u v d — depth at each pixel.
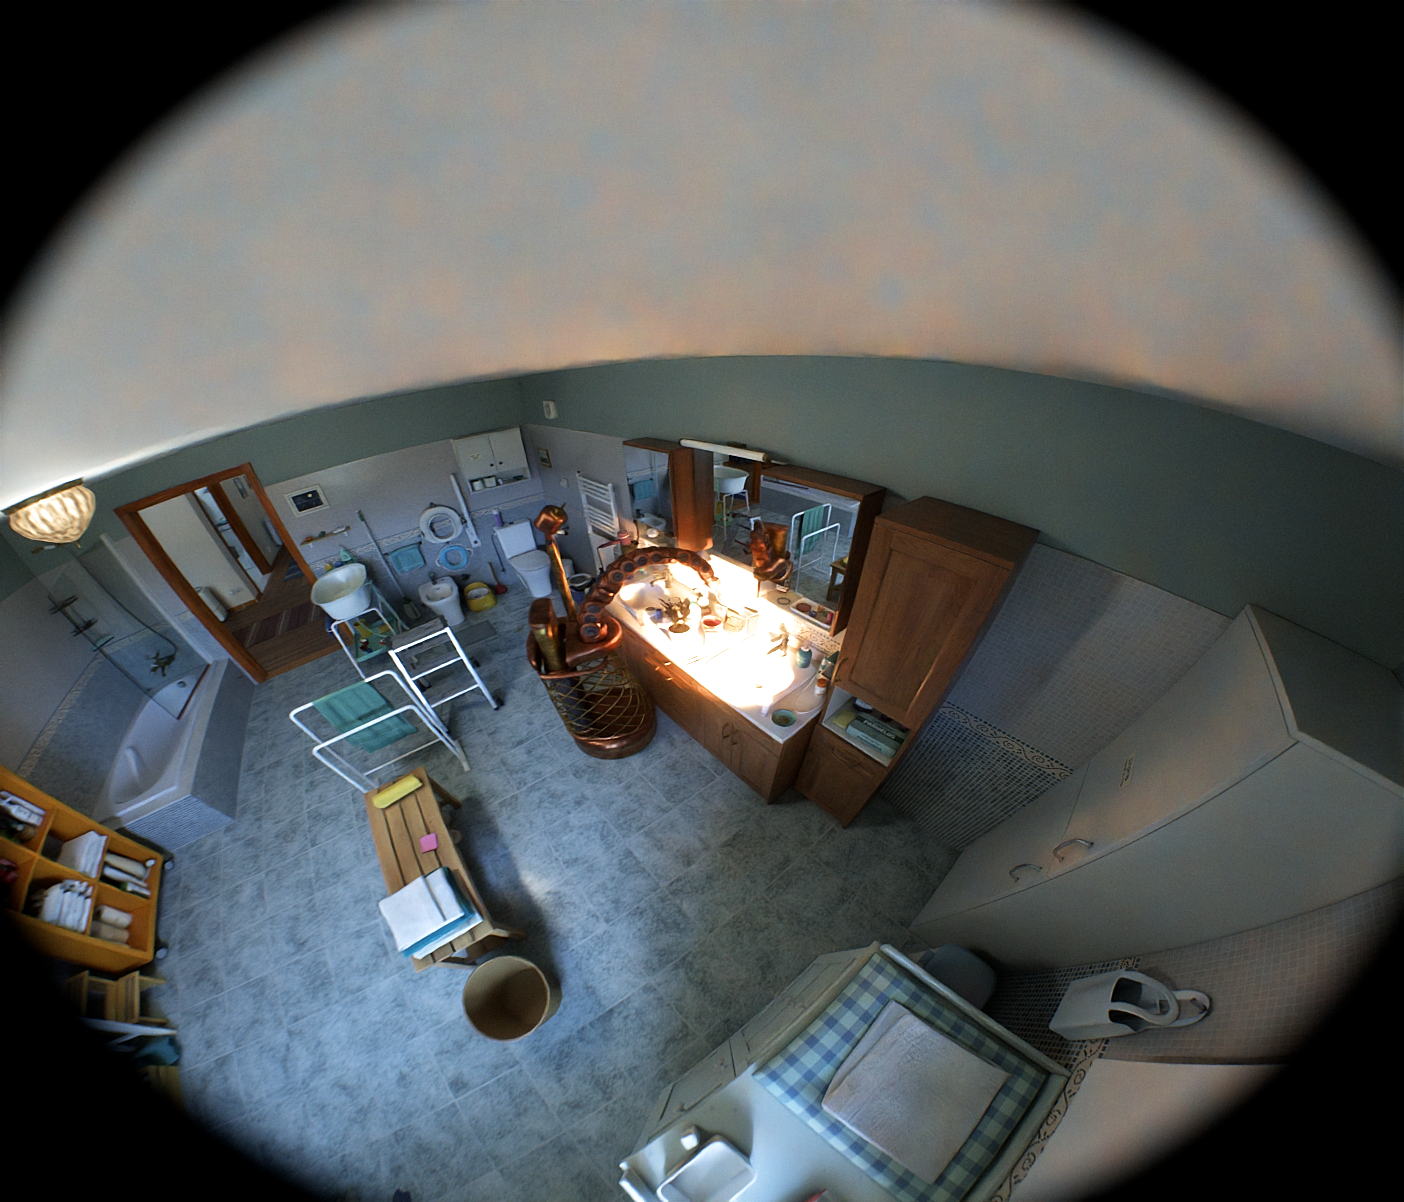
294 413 1.289
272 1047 0.766
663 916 1.580
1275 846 0.347
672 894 1.675
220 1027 0.746
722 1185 0.369
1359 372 0.071
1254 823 0.378
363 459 2.721
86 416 0.128
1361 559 0.383
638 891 1.686
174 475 1.786
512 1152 0.661
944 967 1.020
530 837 1.911
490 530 3.821
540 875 1.731
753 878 1.740
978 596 0.895
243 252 0.057
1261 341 0.098
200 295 0.069
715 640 2.016
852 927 1.496
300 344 0.183
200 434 0.747
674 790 2.194
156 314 0.065
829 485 1.291
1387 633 0.359
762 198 0.085
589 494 2.902
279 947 1.167
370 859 1.684
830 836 1.915
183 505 3.021
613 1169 0.649
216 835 1.585
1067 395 0.761
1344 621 0.437
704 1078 0.776
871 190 0.074
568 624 2.102
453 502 3.431
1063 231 0.073
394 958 1.270
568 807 2.084
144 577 1.857
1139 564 0.798
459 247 0.101
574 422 2.781
